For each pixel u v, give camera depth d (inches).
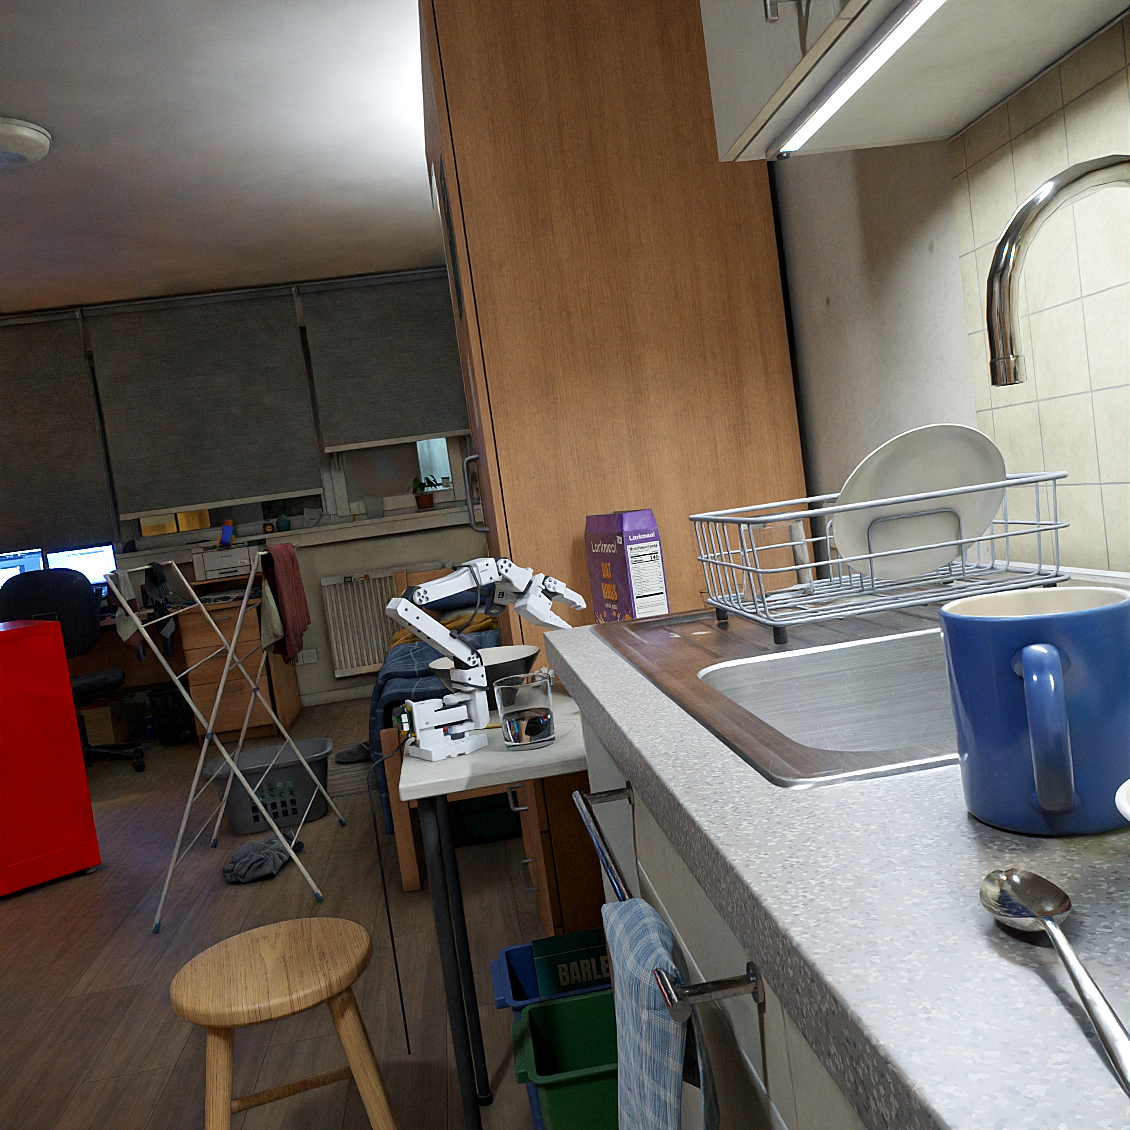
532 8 73.11
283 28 116.40
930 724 36.73
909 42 38.69
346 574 241.39
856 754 23.02
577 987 71.78
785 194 75.55
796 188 73.32
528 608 58.98
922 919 14.87
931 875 16.32
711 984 22.21
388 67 130.21
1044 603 19.32
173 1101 79.74
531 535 75.04
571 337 74.64
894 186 58.93
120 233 183.33
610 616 69.77
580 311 74.62
